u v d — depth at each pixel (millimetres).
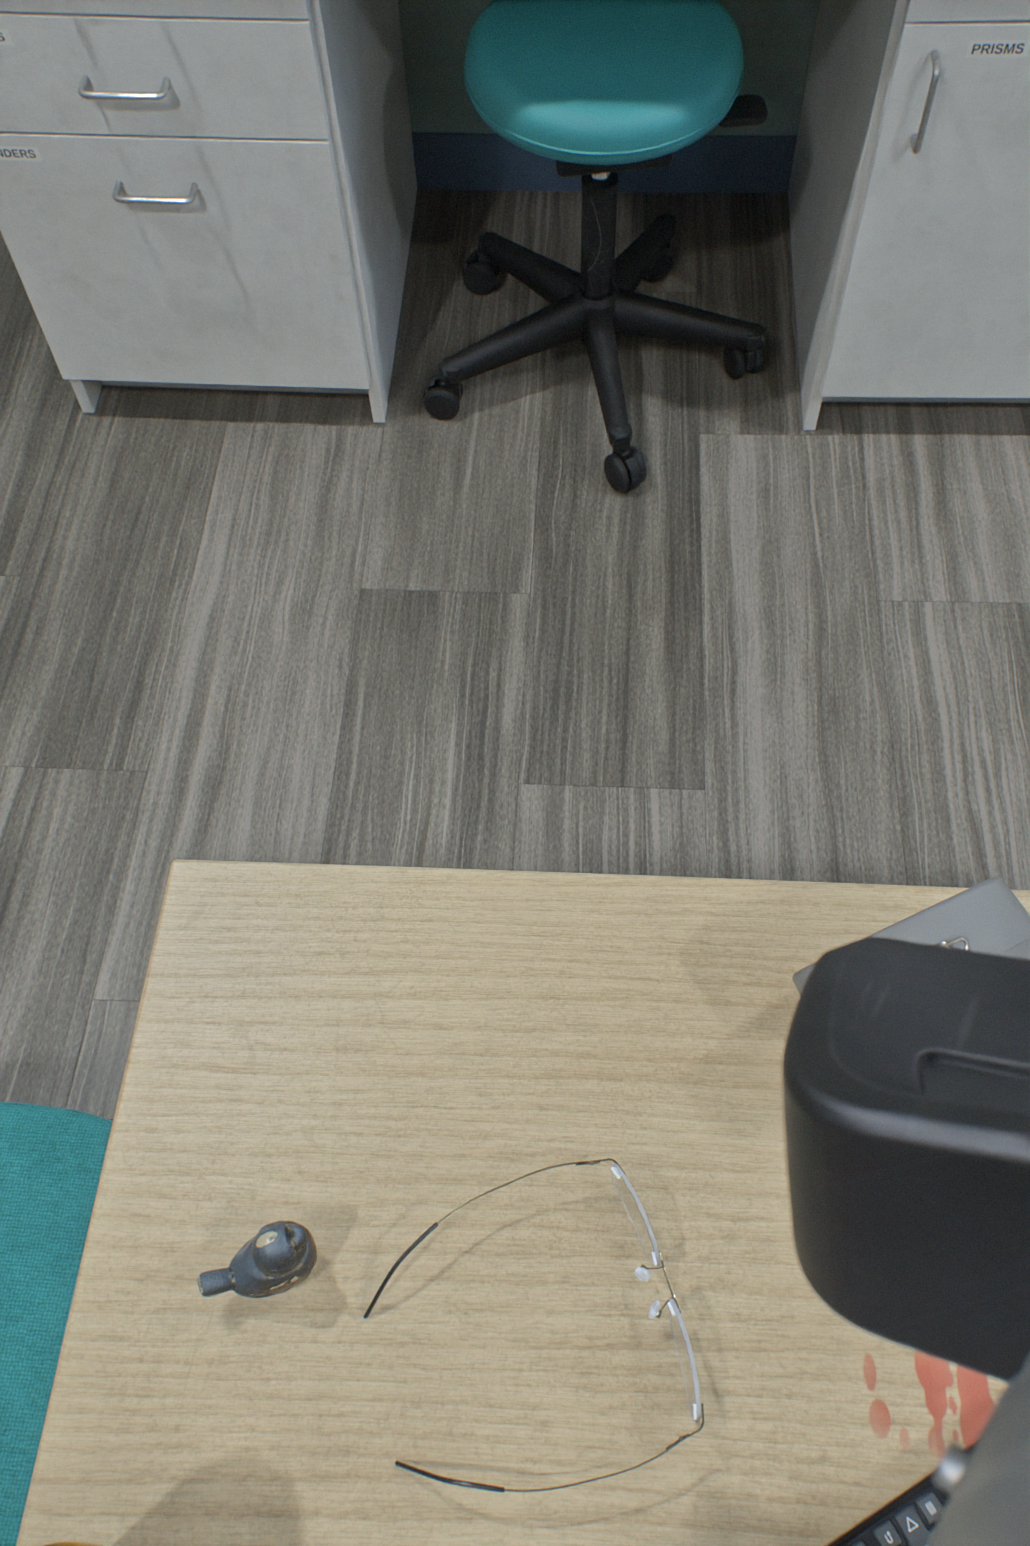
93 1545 547
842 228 1740
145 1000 772
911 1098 230
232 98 1582
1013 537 1878
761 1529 629
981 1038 257
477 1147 723
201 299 1828
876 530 1892
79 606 1851
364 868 814
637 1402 657
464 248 2228
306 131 1611
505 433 2009
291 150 1633
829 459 1965
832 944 781
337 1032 759
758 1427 651
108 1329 681
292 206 1698
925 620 1807
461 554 1888
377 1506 637
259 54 1536
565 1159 719
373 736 1730
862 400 2020
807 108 2094
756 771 1689
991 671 1761
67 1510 640
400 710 1750
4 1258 958
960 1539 159
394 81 2035
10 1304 943
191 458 1993
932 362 1856
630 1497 637
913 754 1697
